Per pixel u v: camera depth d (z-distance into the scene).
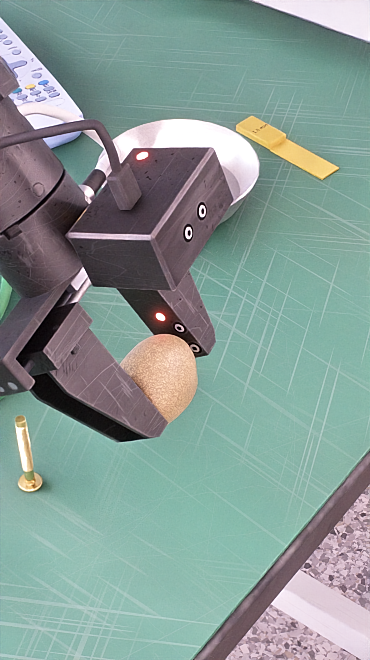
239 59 0.994
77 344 0.593
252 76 0.976
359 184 0.874
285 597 1.324
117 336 0.769
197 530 0.662
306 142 0.911
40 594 0.634
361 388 0.734
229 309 0.785
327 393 0.731
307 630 1.513
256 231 0.839
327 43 1.009
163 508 0.673
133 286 0.556
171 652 0.609
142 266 0.544
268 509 0.671
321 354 0.755
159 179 0.560
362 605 1.537
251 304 0.788
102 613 0.626
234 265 0.815
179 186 0.550
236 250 0.826
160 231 0.533
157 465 0.694
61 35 1.025
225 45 1.009
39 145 0.585
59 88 0.927
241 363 0.750
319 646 1.497
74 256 0.592
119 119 0.937
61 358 0.584
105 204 0.559
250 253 0.823
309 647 1.496
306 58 0.993
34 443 0.707
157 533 0.661
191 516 0.668
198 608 0.627
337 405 0.724
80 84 0.972
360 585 1.558
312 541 0.672
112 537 0.659
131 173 0.546
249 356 0.754
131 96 0.958
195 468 0.692
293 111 0.940
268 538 0.657
